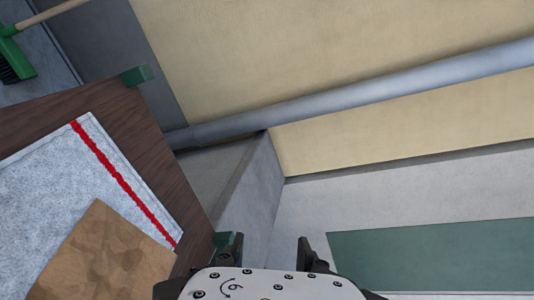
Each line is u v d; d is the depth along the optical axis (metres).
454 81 0.780
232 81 1.037
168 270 0.375
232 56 0.988
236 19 0.920
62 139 0.276
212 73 1.039
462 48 0.815
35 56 1.027
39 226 0.242
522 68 0.741
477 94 0.869
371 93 0.843
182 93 1.114
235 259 0.182
